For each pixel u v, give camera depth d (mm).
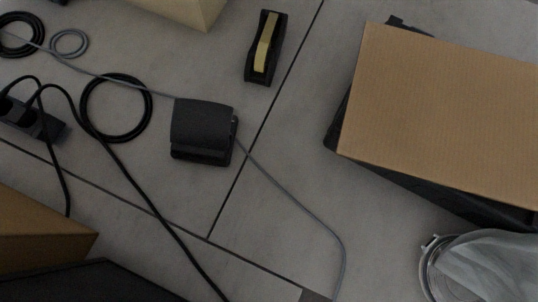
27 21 635
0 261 333
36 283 321
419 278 502
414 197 553
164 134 577
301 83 614
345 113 471
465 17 673
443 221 541
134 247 517
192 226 529
